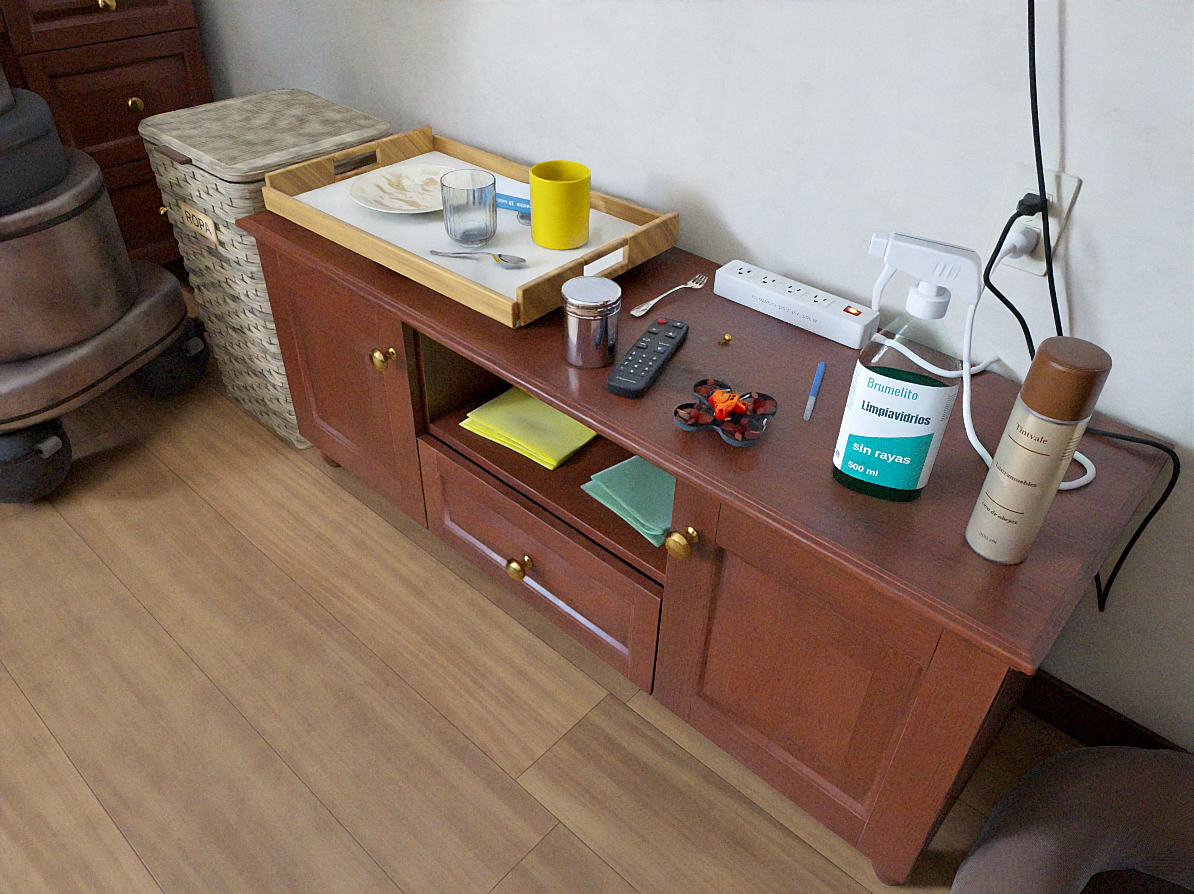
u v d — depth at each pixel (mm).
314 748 1189
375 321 1227
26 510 1539
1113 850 998
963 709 808
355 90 1723
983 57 937
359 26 1626
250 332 1579
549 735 1216
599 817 1123
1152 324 941
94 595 1390
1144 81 850
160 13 1859
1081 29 866
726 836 1109
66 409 1478
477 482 1234
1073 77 889
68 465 1547
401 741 1201
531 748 1199
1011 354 1062
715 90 1176
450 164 1468
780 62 1096
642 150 1306
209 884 1042
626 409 975
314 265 1239
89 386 1499
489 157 1437
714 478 887
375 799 1133
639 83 1255
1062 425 704
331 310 1301
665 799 1146
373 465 1445
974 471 907
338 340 1331
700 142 1230
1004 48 920
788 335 1114
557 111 1386
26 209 1353
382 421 1361
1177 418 967
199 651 1310
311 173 1350
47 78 1756
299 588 1415
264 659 1302
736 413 938
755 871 1075
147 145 1494
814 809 1036
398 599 1403
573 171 1227
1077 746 1228
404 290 1176
